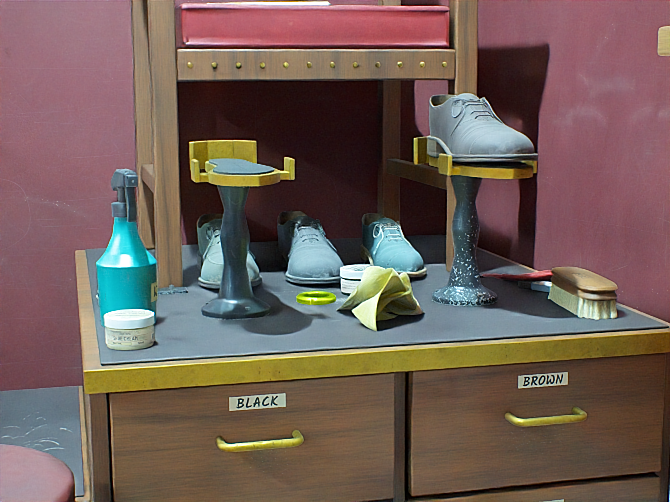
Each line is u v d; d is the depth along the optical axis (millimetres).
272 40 1720
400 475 1416
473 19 1792
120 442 1299
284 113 2245
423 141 1714
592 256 1792
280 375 1318
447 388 1391
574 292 1536
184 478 1325
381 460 1384
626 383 1453
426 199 2348
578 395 1438
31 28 2101
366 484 1384
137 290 1454
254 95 2225
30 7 2094
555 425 1437
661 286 1586
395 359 1350
